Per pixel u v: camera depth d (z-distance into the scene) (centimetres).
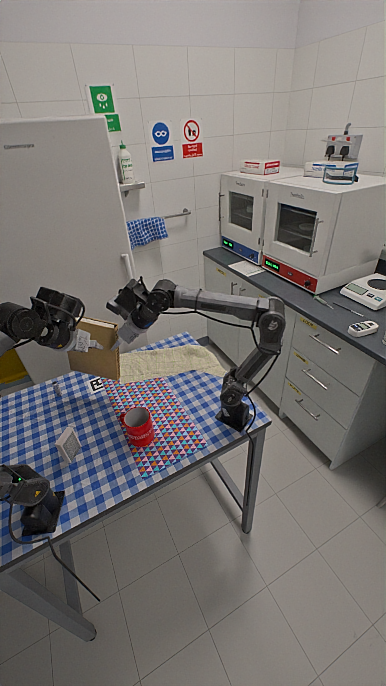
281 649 114.1
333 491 160.6
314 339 138.8
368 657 111.0
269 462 176.4
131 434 84.5
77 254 118.0
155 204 186.3
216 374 111.4
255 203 171.2
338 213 130.0
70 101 142.5
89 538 149.4
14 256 108.3
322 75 167.0
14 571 73.6
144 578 134.7
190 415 96.6
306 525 148.1
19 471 67.6
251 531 147.4
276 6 161.5
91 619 124.5
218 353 262.8
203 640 117.4
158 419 95.9
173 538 147.1
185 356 120.7
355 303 146.0
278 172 177.6
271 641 116.0
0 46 123.5
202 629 120.0
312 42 166.5
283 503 157.2
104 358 93.6
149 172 175.1
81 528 75.0
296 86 183.5
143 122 160.7
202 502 160.2
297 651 113.4
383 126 148.1
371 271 165.0
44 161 98.0
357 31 144.9
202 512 156.1
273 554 139.1
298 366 163.2
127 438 90.7
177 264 215.9
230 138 186.5
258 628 119.2
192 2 144.6
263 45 168.4
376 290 143.2
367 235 147.0
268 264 178.5
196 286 234.1
